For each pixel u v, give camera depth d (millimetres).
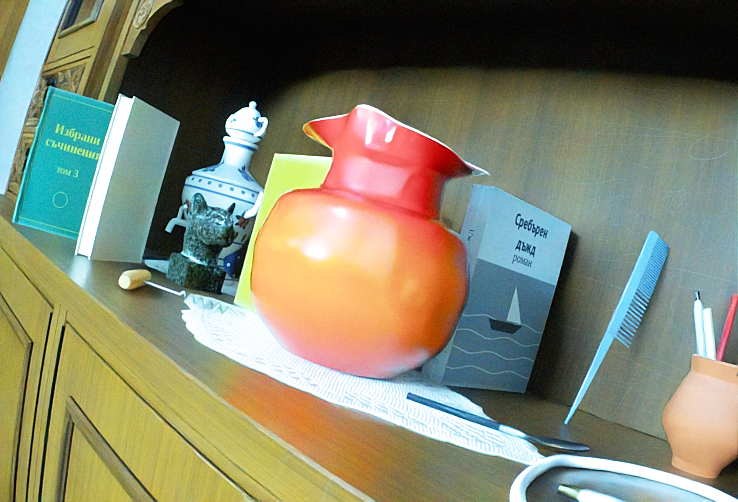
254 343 510
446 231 479
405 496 259
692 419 419
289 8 956
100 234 708
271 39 1149
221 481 328
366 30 974
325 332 454
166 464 372
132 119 708
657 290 593
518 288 612
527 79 753
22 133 1250
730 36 566
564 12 692
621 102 656
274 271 469
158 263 884
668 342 573
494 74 791
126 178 734
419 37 901
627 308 562
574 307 657
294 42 1127
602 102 674
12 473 613
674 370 563
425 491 272
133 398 417
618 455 444
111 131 702
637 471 383
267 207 703
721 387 416
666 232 596
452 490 282
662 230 600
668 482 376
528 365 647
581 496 292
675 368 562
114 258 756
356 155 493
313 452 286
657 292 592
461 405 500
